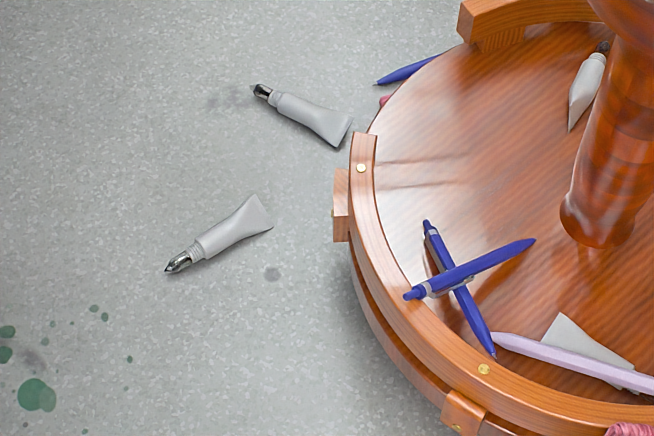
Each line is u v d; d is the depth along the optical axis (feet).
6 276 2.900
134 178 3.050
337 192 2.669
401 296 2.421
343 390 2.754
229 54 3.262
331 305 2.867
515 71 2.941
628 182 2.423
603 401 2.491
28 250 2.938
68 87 3.199
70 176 3.052
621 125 2.277
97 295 2.875
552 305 2.607
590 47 2.982
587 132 2.431
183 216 2.993
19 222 2.979
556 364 2.452
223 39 3.289
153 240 2.956
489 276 2.643
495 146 2.824
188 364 2.784
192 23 3.318
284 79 3.219
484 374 2.333
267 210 3.004
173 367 2.780
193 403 2.734
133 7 3.346
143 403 2.733
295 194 3.029
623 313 2.598
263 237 2.963
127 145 3.103
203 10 3.342
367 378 2.770
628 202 2.495
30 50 3.263
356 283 2.676
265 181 3.049
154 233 2.966
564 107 2.885
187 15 3.332
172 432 2.697
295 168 3.070
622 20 1.877
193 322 2.840
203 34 3.298
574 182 2.573
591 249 2.681
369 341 2.819
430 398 2.568
